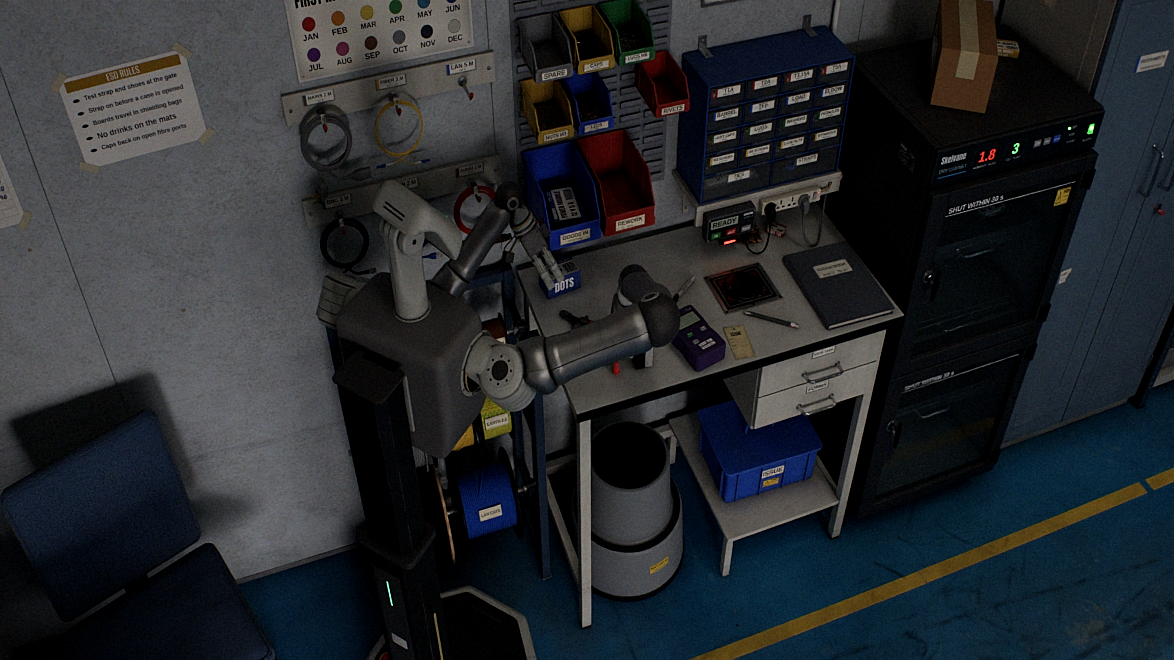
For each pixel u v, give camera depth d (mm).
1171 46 2716
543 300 2840
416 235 1938
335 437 3092
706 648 3136
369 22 2373
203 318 2682
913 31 2971
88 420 2734
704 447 3384
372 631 3187
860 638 3150
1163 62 2741
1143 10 2596
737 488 3242
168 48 2241
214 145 2415
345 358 2124
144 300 2586
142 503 2650
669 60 2690
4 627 3055
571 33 2449
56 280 2464
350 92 2448
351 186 2614
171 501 2705
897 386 3000
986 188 2634
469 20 2460
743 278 2877
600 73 2680
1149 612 3187
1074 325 3334
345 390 1986
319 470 3147
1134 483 3549
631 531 3131
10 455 2706
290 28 2313
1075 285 3203
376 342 2033
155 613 2675
